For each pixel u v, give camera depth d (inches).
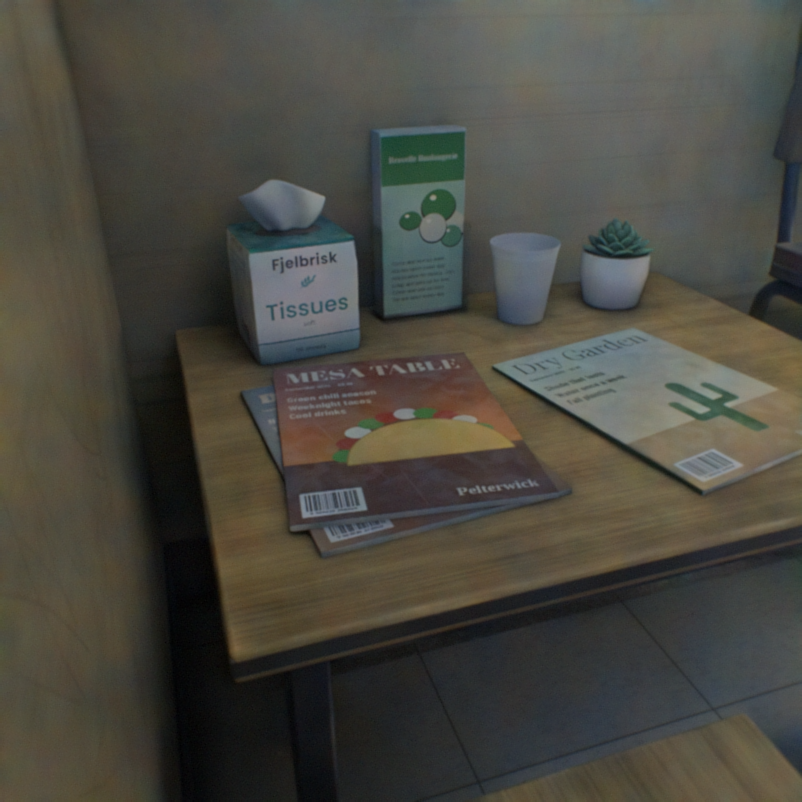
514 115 37.30
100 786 12.56
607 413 27.11
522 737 34.78
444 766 33.49
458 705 36.42
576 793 18.52
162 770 22.69
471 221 39.00
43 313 14.34
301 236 31.00
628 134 39.67
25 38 18.18
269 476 24.03
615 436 25.64
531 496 22.22
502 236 35.88
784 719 35.53
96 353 22.71
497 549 20.65
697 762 19.25
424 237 34.86
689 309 36.93
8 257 11.90
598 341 33.00
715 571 44.79
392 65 34.50
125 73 31.35
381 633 18.49
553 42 36.36
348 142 35.35
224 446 25.73
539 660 38.88
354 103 34.69
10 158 13.50
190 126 32.96
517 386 29.58
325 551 20.35
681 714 35.83
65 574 12.41
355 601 18.89
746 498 22.67
